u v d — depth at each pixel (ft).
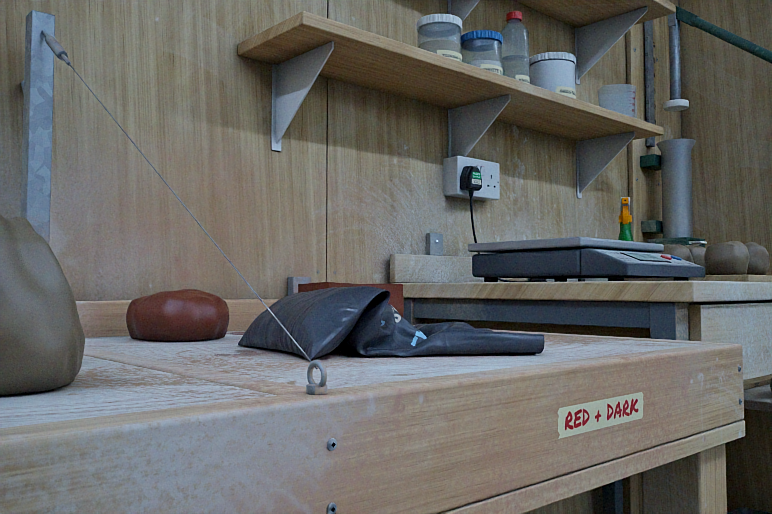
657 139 7.267
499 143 5.616
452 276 5.026
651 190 7.139
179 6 3.807
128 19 3.614
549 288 3.743
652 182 7.160
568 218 6.230
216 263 3.897
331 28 3.669
